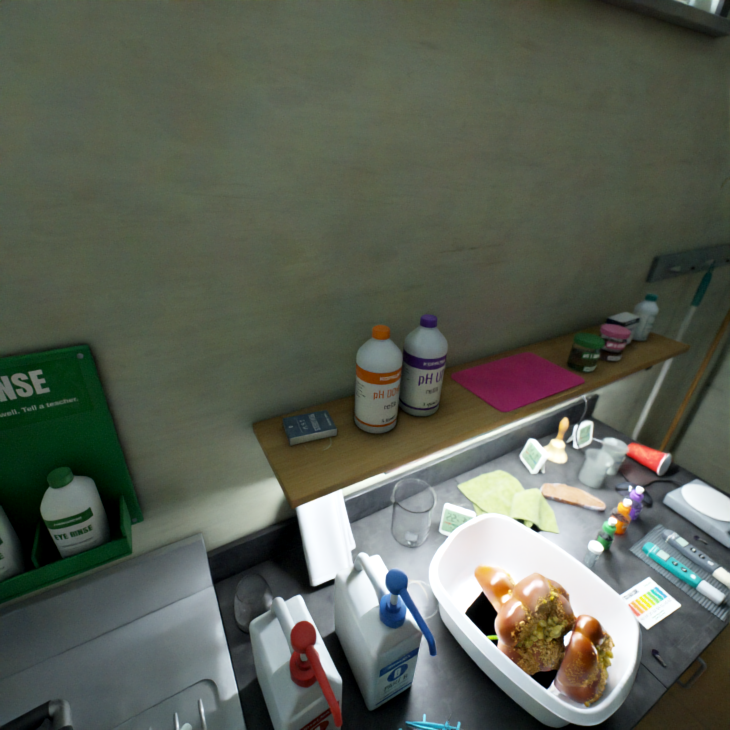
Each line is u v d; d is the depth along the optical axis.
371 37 0.630
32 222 0.526
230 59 0.554
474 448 1.272
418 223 0.824
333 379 0.892
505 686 0.749
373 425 0.791
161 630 0.861
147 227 0.592
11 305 0.552
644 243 1.284
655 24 0.908
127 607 0.853
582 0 0.788
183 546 0.857
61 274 0.565
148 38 0.504
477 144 0.812
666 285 1.485
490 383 0.984
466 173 0.829
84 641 0.836
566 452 1.403
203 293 0.672
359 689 0.774
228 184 0.620
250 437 0.848
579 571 0.858
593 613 0.842
